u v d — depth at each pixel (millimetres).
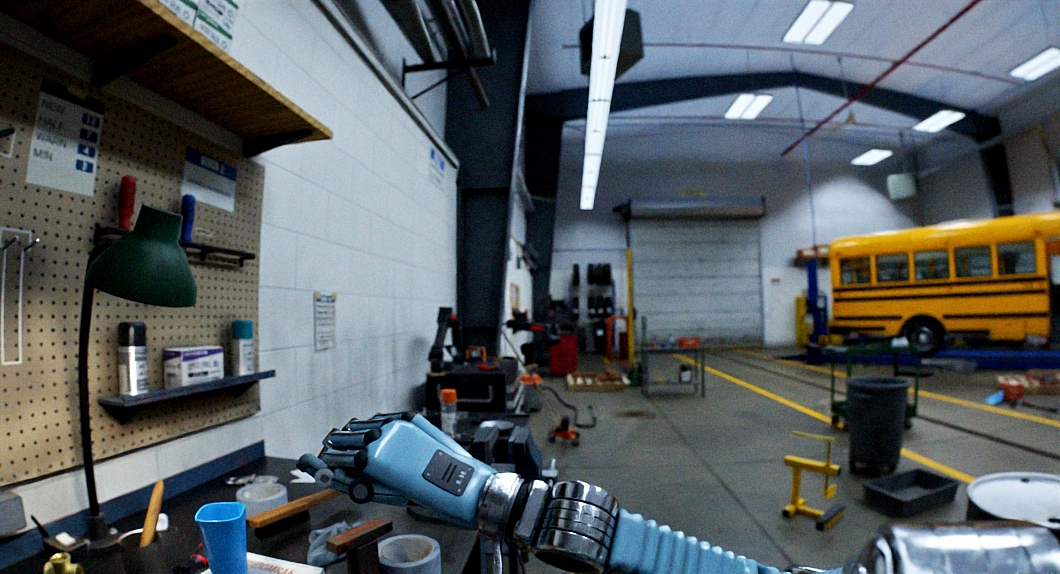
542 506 381
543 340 2649
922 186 13460
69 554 501
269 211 1331
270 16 1248
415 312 2723
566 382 8276
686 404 5996
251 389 1197
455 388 2527
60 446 598
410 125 2630
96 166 697
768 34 8702
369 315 2079
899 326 8046
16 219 532
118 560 561
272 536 748
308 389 1536
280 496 848
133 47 660
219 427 1073
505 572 2074
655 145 14606
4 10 444
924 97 9923
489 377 2519
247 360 1096
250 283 1214
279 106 1011
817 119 12750
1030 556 114
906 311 7928
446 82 3895
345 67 1790
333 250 1749
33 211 565
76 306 661
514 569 1779
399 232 2476
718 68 10252
